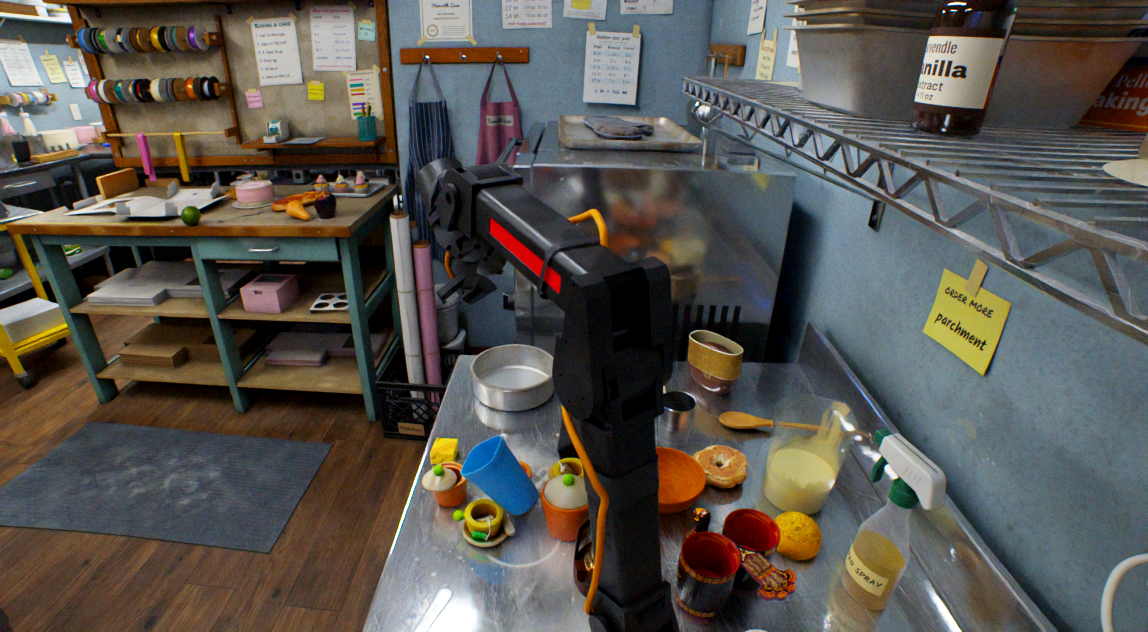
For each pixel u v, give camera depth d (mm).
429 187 647
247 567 1691
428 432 2359
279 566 1705
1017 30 387
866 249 983
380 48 2293
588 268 437
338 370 2490
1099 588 505
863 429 890
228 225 2006
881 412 854
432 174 647
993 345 652
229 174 5856
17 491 1925
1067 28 383
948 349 736
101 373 2391
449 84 2306
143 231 2011
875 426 854
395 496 2020
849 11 376
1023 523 593
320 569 1706
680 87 2283
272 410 2460
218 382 2367
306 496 1994
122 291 2309
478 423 986
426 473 793
